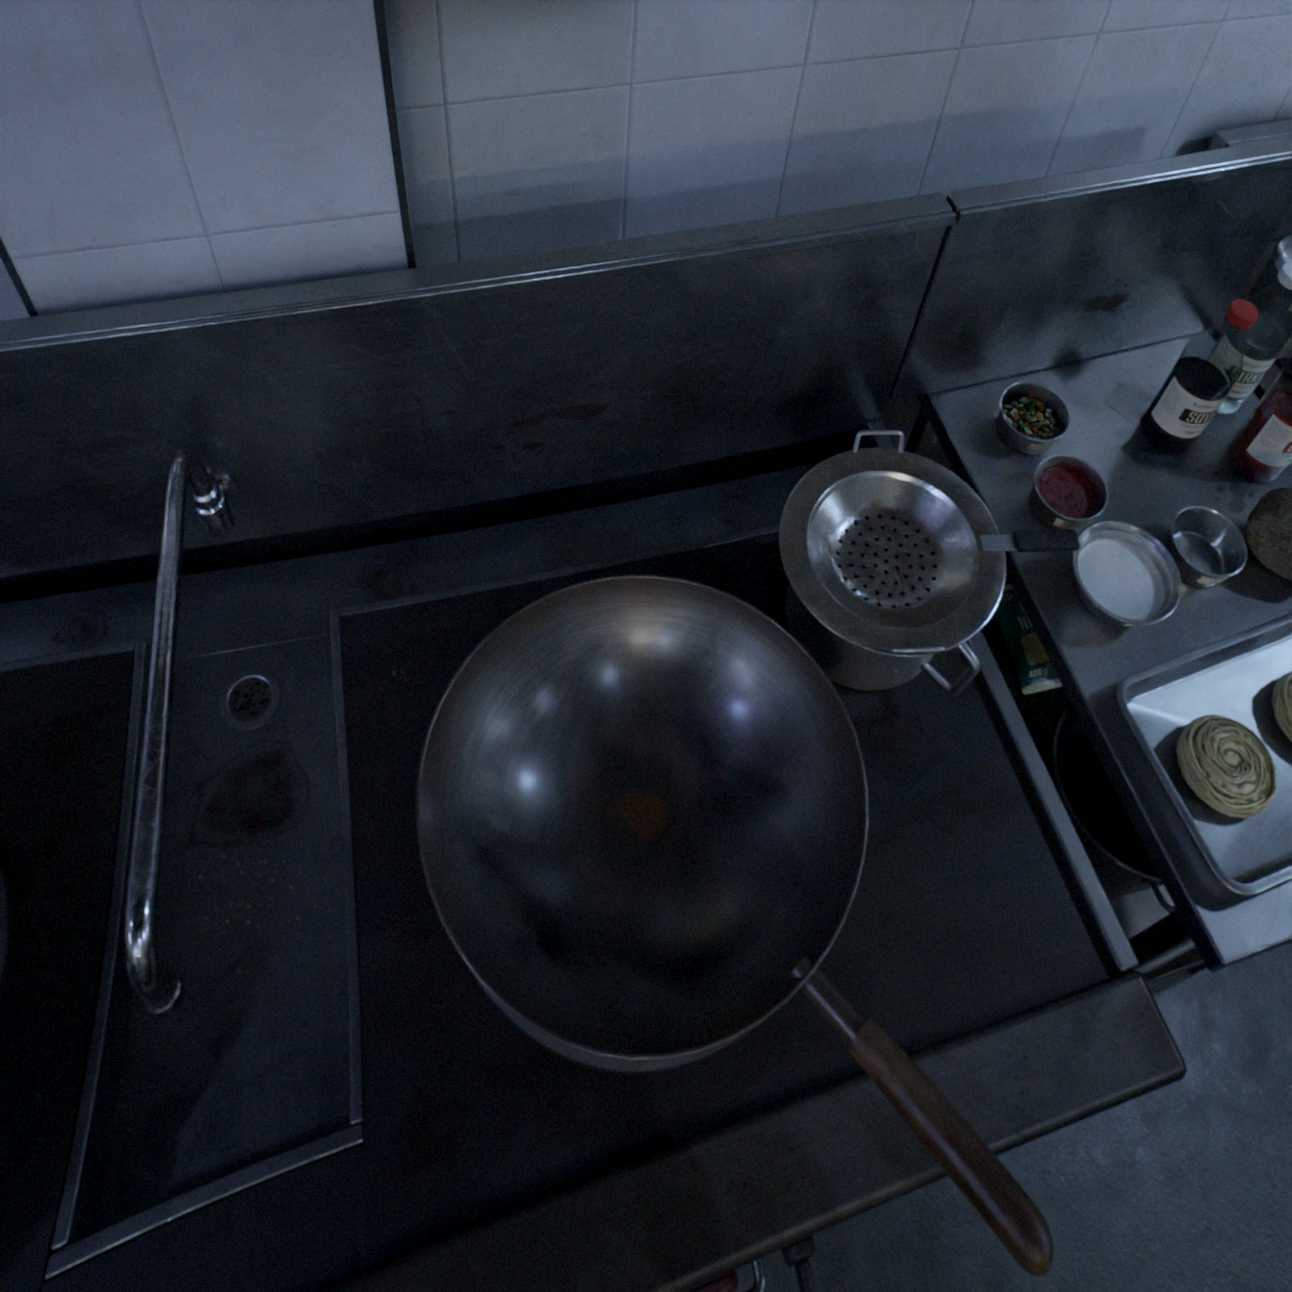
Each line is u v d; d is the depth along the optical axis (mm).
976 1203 666
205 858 973
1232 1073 1473
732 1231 752
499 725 970
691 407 1227
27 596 1181
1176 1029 1505
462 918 811
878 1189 774
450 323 1028
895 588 1049
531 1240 743
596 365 1129
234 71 838
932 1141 690
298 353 1001
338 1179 768
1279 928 895
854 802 894
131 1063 855
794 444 1376
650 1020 778
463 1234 744
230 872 966
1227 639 1078
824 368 1247
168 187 893
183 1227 748
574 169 1208
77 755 979
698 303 1105
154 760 739
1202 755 978
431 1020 842
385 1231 750
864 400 1318
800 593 1006
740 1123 798
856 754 919
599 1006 788
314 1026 880
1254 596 1146
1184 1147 1411
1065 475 1238
